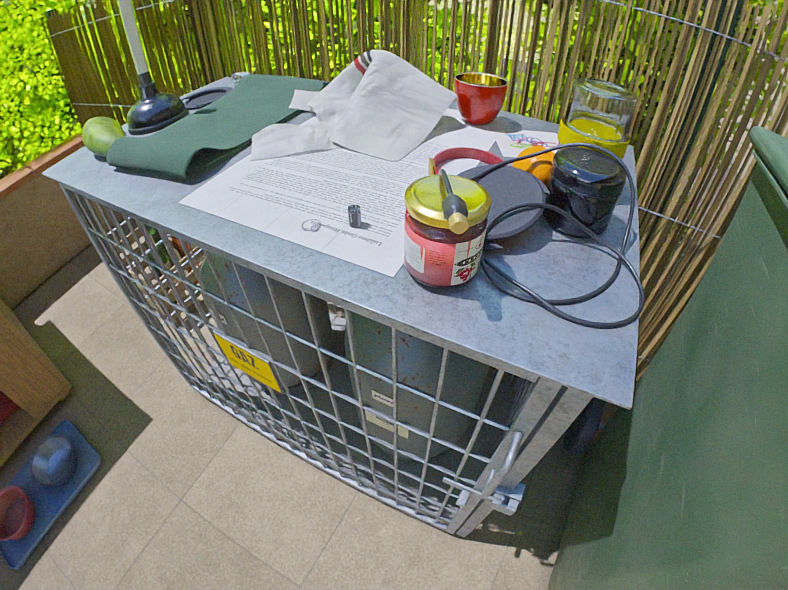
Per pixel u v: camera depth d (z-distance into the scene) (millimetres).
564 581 614
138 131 592
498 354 274
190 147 447
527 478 926
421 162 475
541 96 627
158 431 992
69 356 1158
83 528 759
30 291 1383
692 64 459
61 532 737
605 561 485
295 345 897
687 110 522
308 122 579
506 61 618
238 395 806
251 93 662
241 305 766
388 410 698
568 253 354
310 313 393
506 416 1021
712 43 432
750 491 241
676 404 479
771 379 270
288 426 776
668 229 668
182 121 582
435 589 739
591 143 379
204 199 422
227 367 1124
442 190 286
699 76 477
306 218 389
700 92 483
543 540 808
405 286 322
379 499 844
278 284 785
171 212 407
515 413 816
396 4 627
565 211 346
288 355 906
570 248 360
